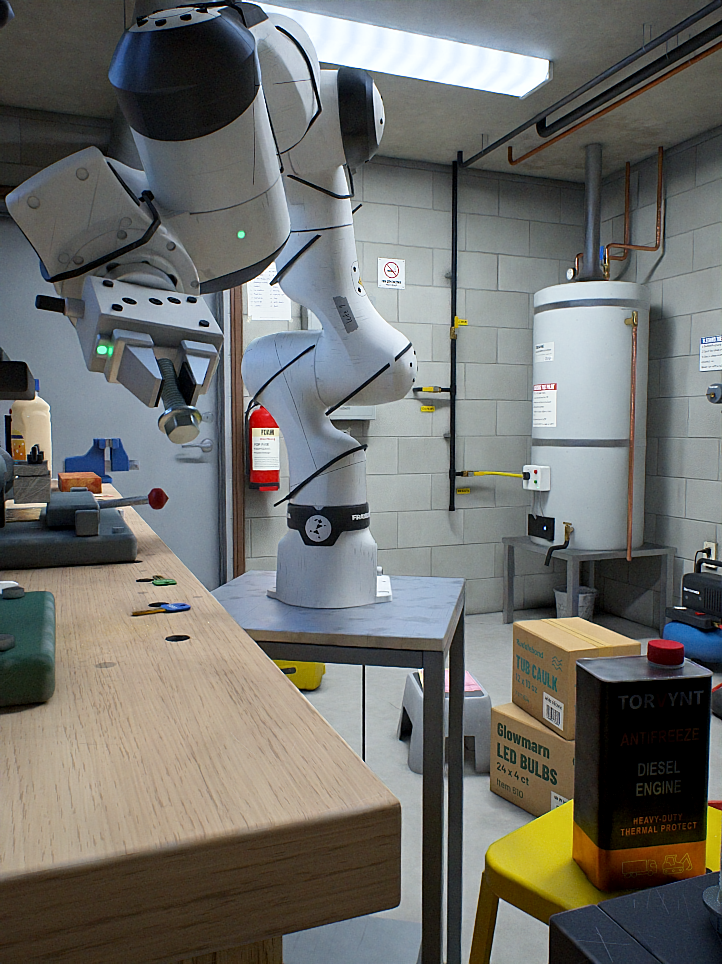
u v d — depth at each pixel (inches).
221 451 154.04
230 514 151.92
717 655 129.09
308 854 12.84
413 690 99.16
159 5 80.71
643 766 27.17
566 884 27.77
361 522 43.42
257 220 22.33
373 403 42.98
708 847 30.21
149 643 23.06
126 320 17.18
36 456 37.89
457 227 165.28
